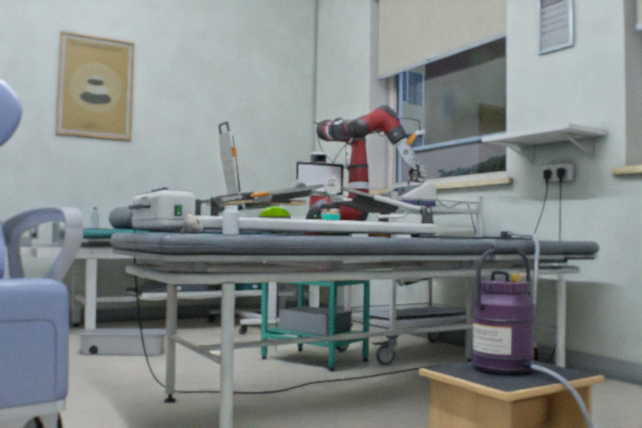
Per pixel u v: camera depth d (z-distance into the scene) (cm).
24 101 393.8
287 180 494.2
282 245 181.6
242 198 196.1
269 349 331.7
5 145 387.5
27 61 394.9
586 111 287.2
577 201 290.1
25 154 393.7
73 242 168.5
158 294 374.7
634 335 262.6
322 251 189.4
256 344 211.4
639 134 275.5
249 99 478.0
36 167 397.1
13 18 390.6
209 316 425.6
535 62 314.0
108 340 305.5
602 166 279.1
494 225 335.3
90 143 415.3
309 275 191.4
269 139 486.5
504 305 169.0
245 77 476.5
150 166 436.7
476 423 161.3
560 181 292.1
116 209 399.9
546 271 249.5
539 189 309.8
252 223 191.7
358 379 265.1
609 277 274.2
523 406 175.6
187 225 173.3
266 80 485.9
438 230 374.3
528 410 176.7
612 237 273.6
